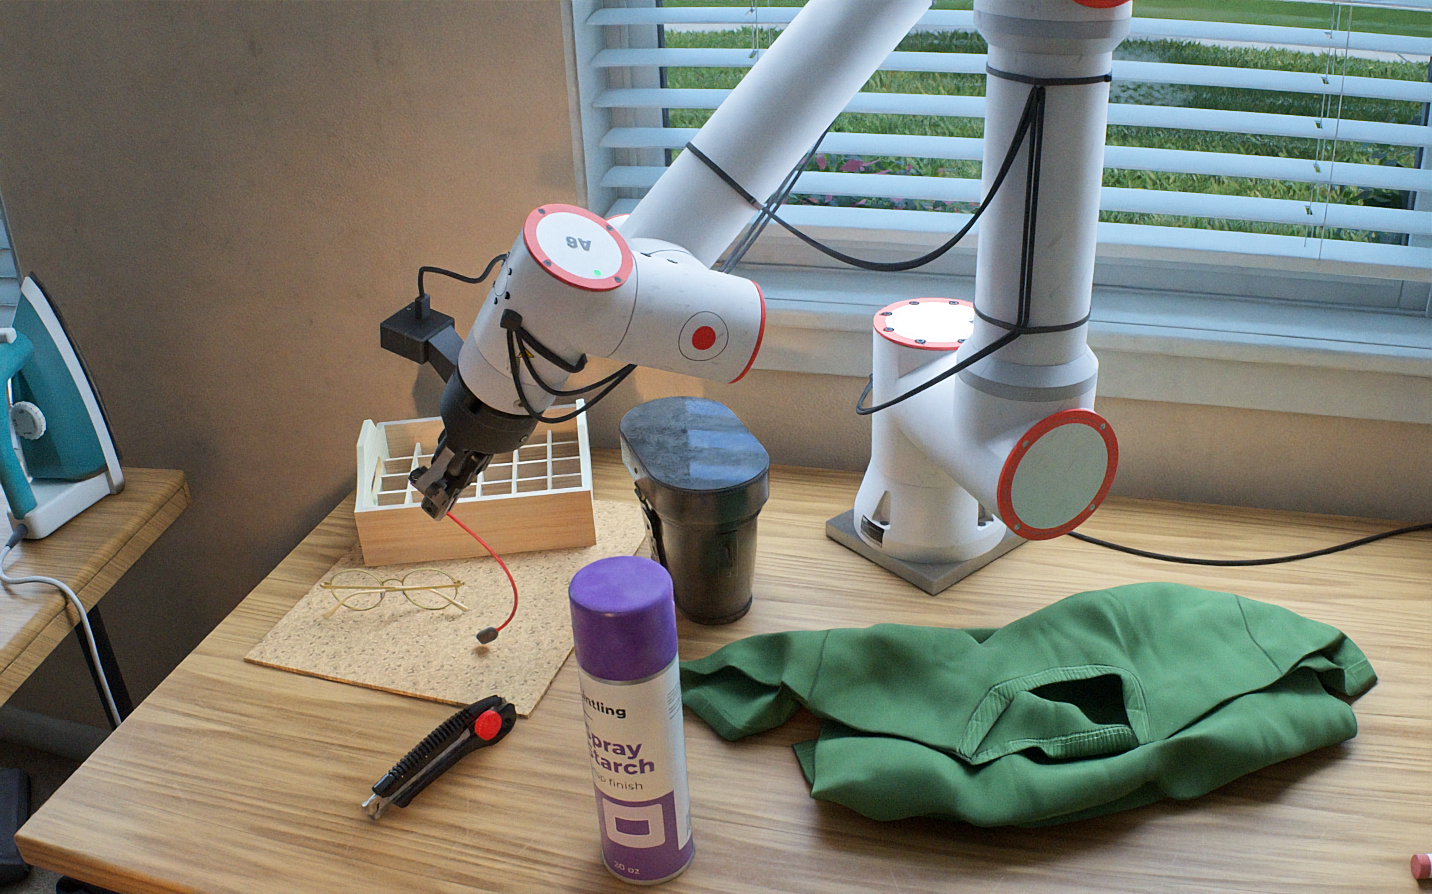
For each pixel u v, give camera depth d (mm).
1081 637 978
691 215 952
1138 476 1300
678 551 1079
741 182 952
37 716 2049
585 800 919
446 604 1148
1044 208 895
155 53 1378
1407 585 1104
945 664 943
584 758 961
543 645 1087
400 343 930
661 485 1040
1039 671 955
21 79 1446
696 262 919
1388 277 1148
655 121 1354
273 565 1704
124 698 1553
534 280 815
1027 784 848
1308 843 833
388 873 854
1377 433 1205
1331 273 1163
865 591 1149
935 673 941
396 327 928
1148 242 1207
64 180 1499
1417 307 1218
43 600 1211
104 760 962
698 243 960
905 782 852
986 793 852
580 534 1223
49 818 899
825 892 828
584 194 1325
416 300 931
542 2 1235
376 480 1303
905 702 938
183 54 1369
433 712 1015
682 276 875
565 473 1319
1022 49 848
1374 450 1214
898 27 949
